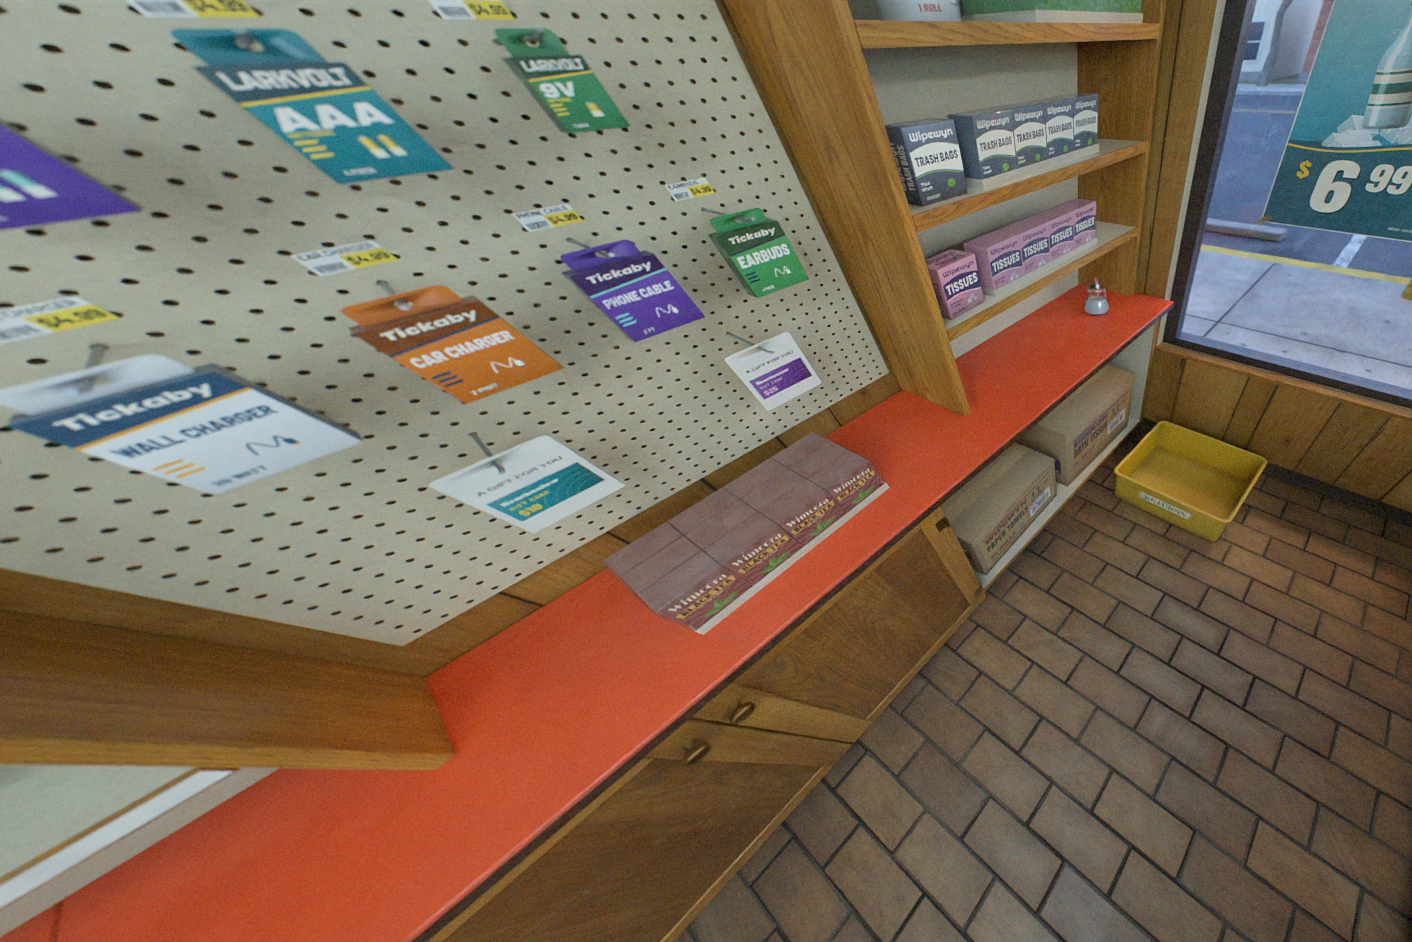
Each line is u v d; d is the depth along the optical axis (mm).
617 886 689
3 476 362
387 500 531
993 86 960
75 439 328
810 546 789
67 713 364
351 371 471
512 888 547
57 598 412
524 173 504
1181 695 1253
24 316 343
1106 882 978
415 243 467
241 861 501
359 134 362
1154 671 1303
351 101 354
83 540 399
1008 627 1414
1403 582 1490
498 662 660
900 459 962
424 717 586
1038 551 1624
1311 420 1567
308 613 522
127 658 424
